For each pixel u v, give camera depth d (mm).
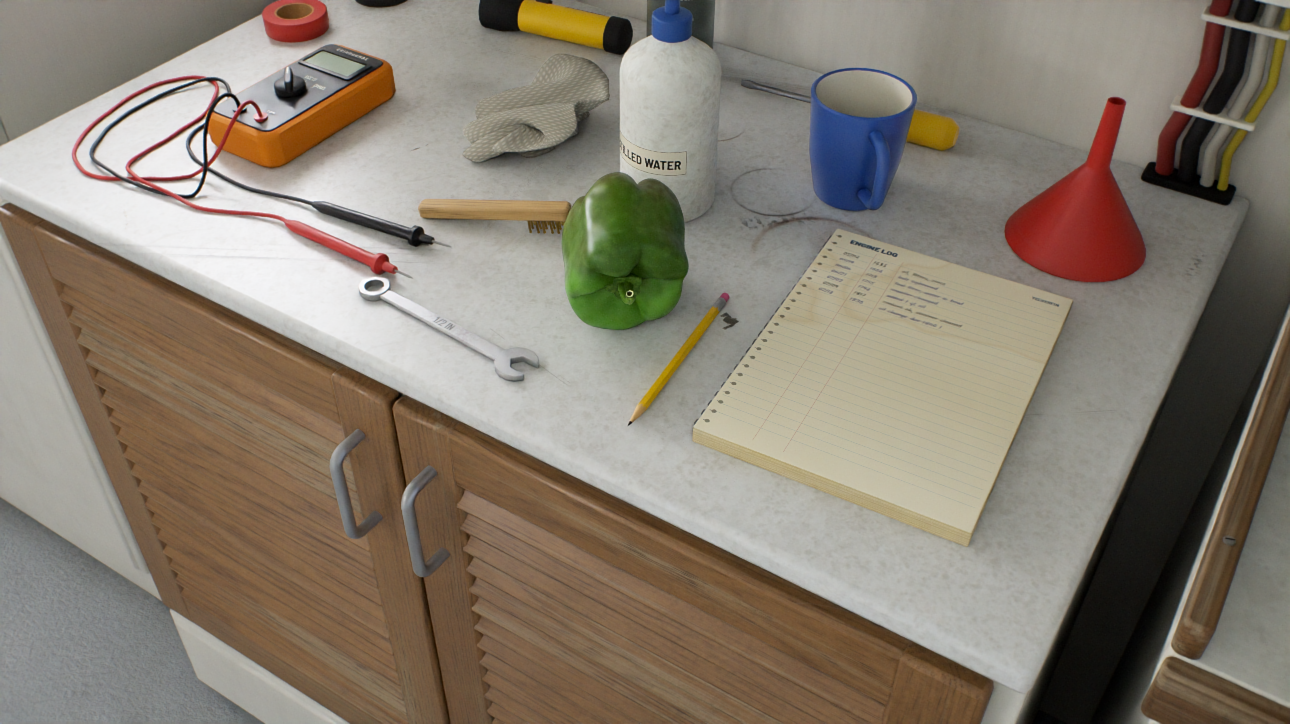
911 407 807
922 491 750
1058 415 822
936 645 694
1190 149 1005
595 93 1065
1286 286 1055
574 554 869
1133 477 1180
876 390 819
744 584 768
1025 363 841
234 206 1001
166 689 1572
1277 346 736
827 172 979
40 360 1350
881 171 924
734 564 774
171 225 980
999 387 822
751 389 819
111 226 978
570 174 1042
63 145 1070
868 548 733
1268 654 560
